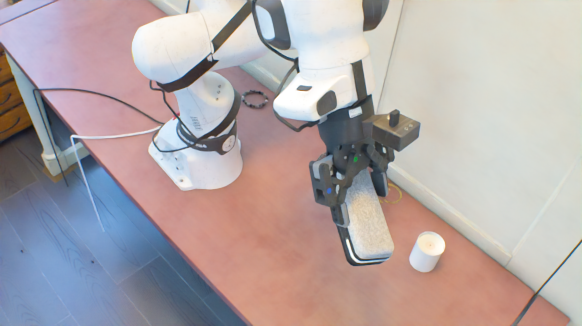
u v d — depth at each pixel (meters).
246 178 1.154
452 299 0.993
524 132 0.866
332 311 0.959
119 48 1.429
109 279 1.779
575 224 0.866
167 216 1.069
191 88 0.919
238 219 1.080
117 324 1.671
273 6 0.618
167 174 1.142
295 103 0.590
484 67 0.862
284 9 0.613
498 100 0.874
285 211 1.104
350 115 0.625
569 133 0.799
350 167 0.664
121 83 1.331
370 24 0.693
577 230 0.869
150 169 1.148
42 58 1.380
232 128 1.056
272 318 0.940
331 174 0.648
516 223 0.981
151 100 1.296
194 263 1.003
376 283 1.006
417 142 1.076
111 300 1.726
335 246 1.056
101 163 1.158
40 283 1.736
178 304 1.744
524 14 0.756
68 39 1.444
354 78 0.599
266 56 1.312
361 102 0.633
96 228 1.913
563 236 0.899
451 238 1.090
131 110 1.267
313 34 0.581
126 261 1.834
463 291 1.006
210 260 1.010
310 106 0.576
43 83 1.311
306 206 1.117
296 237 1.063
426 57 0.945
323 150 1.229
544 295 1.004
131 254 1.855
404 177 1.150
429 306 0.980
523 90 0.826
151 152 1.169
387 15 0.952
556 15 0.717
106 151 1.172
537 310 0.986
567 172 0.837
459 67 0.901
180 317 1.713
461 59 0.889
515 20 0.773
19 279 1.735
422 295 0.995
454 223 1.104
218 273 0.993
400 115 0.620
